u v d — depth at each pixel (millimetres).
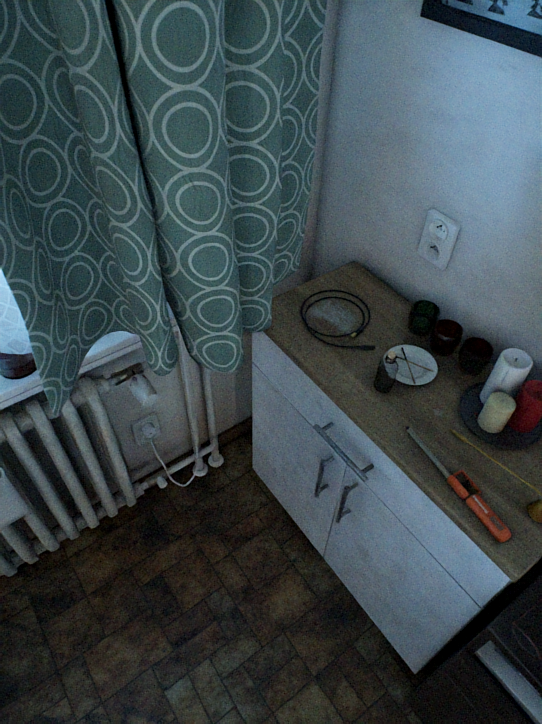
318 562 1627
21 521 1513
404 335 1183
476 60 896
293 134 815
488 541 858
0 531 1264
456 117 973
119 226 658
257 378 1386
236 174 717
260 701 1373
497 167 948
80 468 1524
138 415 1533
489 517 867
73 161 692
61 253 763
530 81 838
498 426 980
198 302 759
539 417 965
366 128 1168
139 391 1202
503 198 964
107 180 615
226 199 666
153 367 824
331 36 1124
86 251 798
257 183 725
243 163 704
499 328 1100
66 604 1524
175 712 1352
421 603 1154
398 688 1402
